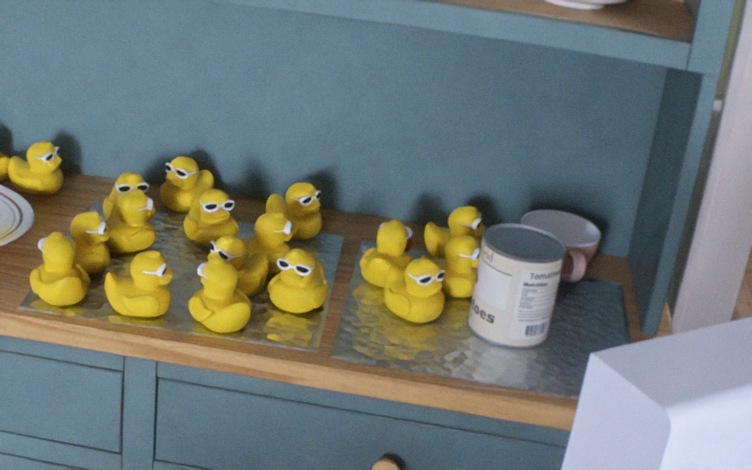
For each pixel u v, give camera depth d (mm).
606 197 1630
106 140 1768
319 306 1465
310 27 1613
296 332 1428
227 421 1453
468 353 1408
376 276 1520
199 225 1596
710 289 1670
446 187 1681
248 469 1481
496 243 1401
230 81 1679
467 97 1610
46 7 1686
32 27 1706
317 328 1439
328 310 1480
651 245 1490
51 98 1755
